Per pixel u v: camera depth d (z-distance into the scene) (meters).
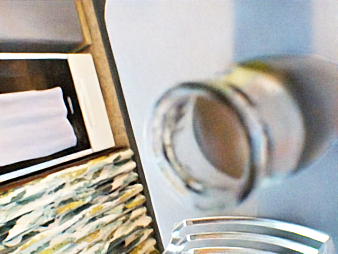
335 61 0.176
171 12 0.246
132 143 1.438
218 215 0.257
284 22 0.191
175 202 0.289
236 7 0.209
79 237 1.142
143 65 0.280
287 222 0.217
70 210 1.162
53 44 1.366
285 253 0.223
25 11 1.219
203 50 0.234
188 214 0.281
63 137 1.177
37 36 1.251
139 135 0.303
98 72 1.508
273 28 0.196
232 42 0.217
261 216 0.230
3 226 0.969
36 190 1.043
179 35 0.246
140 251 1.368
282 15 0.191
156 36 0.262
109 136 1.445
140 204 1.448
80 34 1.420
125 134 1.468
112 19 0.295
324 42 0.178
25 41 1.240
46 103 1.155
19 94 1.068
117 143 1.524
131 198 1.411
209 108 0.125
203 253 0.263
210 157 0.129
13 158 1.016
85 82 1.389
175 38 0.249
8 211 0.986
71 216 1.158
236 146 0.120
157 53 0.265
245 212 0.239
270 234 0.228
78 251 1.155
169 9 0.247
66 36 1.360
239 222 0.242
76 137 1.305
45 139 1.122
